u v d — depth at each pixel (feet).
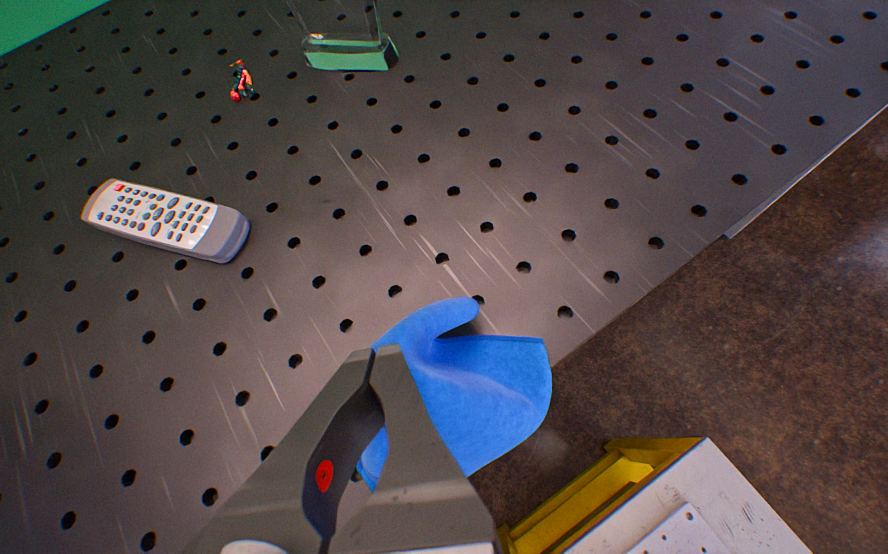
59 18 1.764
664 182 1.132
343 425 0.452
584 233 1.099
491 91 1.340
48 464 1.021
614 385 3.317
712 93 1.234
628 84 1.285
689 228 1.070
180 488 0.958
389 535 0.311
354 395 0.462
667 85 1.266
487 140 1.262
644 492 1.687
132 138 1.449
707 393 3.215
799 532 2.805
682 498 1.663
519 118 1.282
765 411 3.119
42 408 1.099
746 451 3.029
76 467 1.006
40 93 1.611
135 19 1.737
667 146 1.178
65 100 1.576
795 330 3.324
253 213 1.254
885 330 3.247
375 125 1.340
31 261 1.280
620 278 1.037
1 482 1.013
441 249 1.129
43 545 0.943
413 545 0.301
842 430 3.012
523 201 1.160
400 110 1.354
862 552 2.724
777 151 1.158
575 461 3.133
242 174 1.322
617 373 3.351
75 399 1.078
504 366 0.975
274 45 1.562
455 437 0.691
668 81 1.272
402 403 0.427
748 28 1.320
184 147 1.401
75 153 1.452
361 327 1.066
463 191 1.197
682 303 3.517
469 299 0.946
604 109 1.257
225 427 1.003
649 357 3.372
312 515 0.368
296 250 1.183
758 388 3.187
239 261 1.191
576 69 1.336
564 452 3.166
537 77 1.341
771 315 3.392
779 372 3.215
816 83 1.205
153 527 0.931
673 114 1.220
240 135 1.393
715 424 3.123
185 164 1.369
